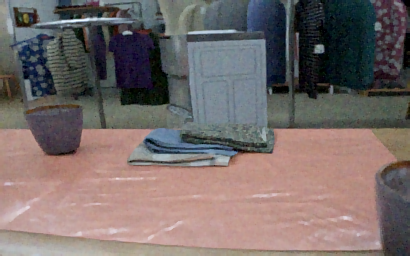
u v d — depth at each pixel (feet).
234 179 1.440
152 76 8.183
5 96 19.056
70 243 1.010
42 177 1.524
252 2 5.960
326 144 1.825
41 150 1.918
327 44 6.953
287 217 1.116
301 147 1.797
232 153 1.691
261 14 6.156
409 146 1.731
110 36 15.342
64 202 1.275
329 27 6.802
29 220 1.143
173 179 1.466
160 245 0.993
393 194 0.722
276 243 0.972
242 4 6.911
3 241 1.016
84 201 1.284
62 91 6.825
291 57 8.146
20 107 15.385
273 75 6.973
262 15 6.191
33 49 7.024
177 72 5.059
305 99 14.352
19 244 1.001
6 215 1.176
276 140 1.935
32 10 14.697
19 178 1.519
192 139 1.760
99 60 8.767
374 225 1.027
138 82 7.711
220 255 0.934
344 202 1.190
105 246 0.993
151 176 1.507
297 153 1.711
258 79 5.367
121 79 7.931
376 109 12.053
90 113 13.388
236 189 1.345
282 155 1.693
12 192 1.370
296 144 1.849
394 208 0.728
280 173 1.478
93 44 8.100
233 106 5.377
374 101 13.423
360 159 1.585
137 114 12.849
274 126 10.424
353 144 1.802
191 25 7.498
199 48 4.952
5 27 17.767
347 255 0.896
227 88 5.261
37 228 1.093
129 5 16.496
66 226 1.105
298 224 1.068
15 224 1.116
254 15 5.919
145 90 8.330
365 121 10.525
